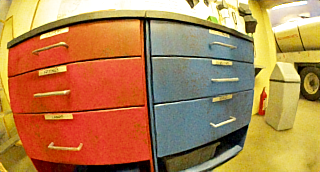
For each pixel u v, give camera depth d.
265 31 1.491
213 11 1.029
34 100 0.278
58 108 0.321
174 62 0.433
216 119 0.534
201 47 0.461
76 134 0.351
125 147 0.415
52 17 0.594
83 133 0.360
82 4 0.665
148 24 0.402
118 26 0.357
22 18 0.419
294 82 0.686
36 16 0.509
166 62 0.424
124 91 0.392
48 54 0.285
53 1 0.552
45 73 0.289
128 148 0.419
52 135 0.316
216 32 0.478
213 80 0.480
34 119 0.281
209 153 0.669
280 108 0.828
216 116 0.531
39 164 0.325
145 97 0.433
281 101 0.817
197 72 0.468
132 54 0.385
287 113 0.761
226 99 0.540
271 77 1.026
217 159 0.664
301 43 1.398
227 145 0.801
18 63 0.224
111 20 0.346
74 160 0.352
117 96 0.387
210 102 0.507
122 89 0.389
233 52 0.525
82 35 0.322
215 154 0.724
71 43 0.312
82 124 0.357
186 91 0.462
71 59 0.321
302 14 1.777
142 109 0.418
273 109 0.974
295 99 0.702
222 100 0.531
